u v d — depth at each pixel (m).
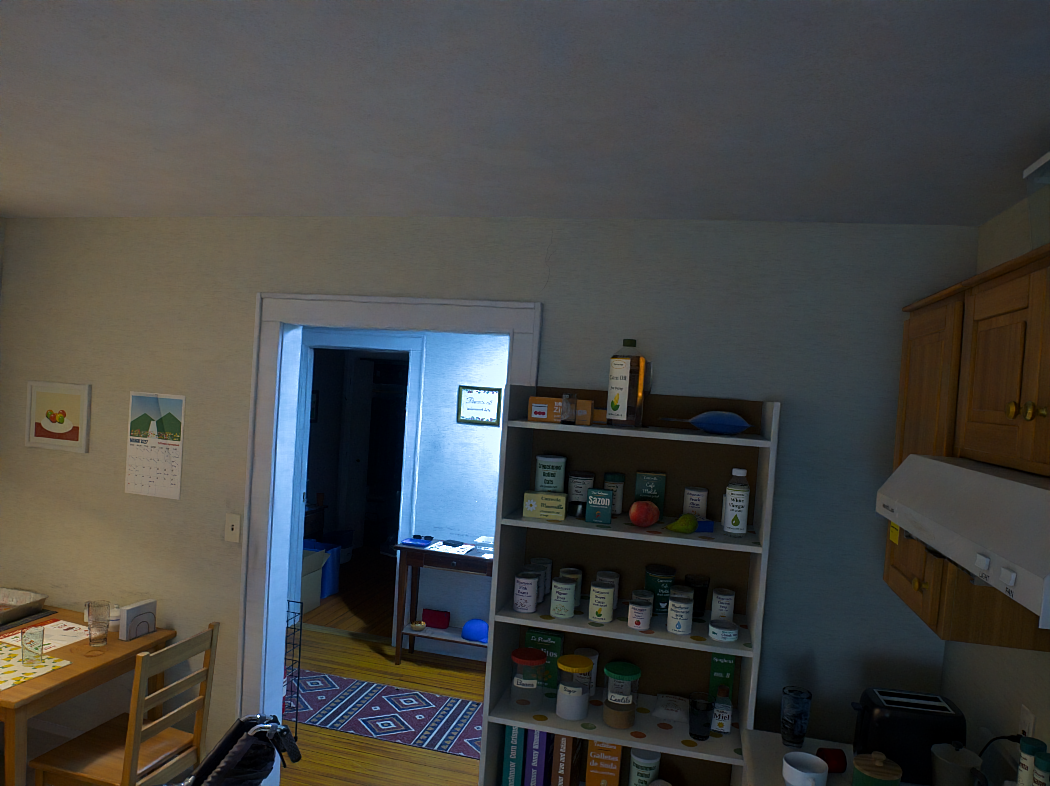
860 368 2.258
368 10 1.142
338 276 2.689
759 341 2.331
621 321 2.438
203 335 2.833
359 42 1.257
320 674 4.251
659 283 2.406
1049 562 0.762
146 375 2.900
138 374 2.910
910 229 2.219
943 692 2.174
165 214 2.833
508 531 2.239
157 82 1.484
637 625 2.096
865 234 2.251
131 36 1.273
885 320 2.239
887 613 2.242
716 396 2.365
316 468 7.059
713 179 1.922
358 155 1.921
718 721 2.130
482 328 2.532
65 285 2.999
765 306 2.326
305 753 3.350
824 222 2.280
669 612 2.098
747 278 2.338
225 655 2.821
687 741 2.075
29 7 1.174
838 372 2.274
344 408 7.474
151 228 2.891
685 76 1.308
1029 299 1.126
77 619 2.861
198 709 2.531
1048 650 1.410
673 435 2.024
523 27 1.168
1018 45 1.089
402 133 1.725
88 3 1.156
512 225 2.526
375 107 1.566
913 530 1.219
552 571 2.466
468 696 4.113
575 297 2.475
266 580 2.756
